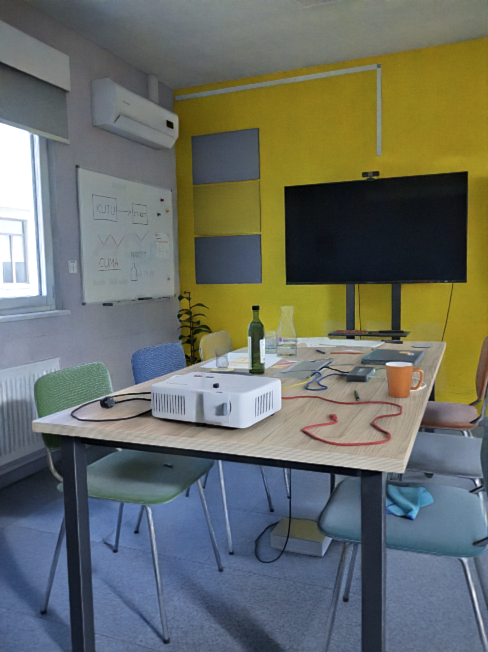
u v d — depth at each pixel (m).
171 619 1.815
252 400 1.374
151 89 4.267
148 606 1.889
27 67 3.017
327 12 3.322
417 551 1.362
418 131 3.948
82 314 3.600
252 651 1.653
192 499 2.778
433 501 1.594
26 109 3.039
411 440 1.296
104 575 2.090
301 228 3.931
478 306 3.902
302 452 1.229
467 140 3.833
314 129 4.228
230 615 1.829
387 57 3.982
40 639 1.729
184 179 4.684
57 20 3.349
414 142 3.965
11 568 2.155
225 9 3.257
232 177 4.492
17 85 2.979
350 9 3.291
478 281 3.888
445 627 1.744
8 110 2.922
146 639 1.718
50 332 3.328
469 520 1.484
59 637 1.737
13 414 2.937
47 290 3.332
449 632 1.720
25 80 3.033
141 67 4.137
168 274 4.582
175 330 4.735
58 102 3.274
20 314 3.118
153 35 3.589
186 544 2.316
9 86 2.928
